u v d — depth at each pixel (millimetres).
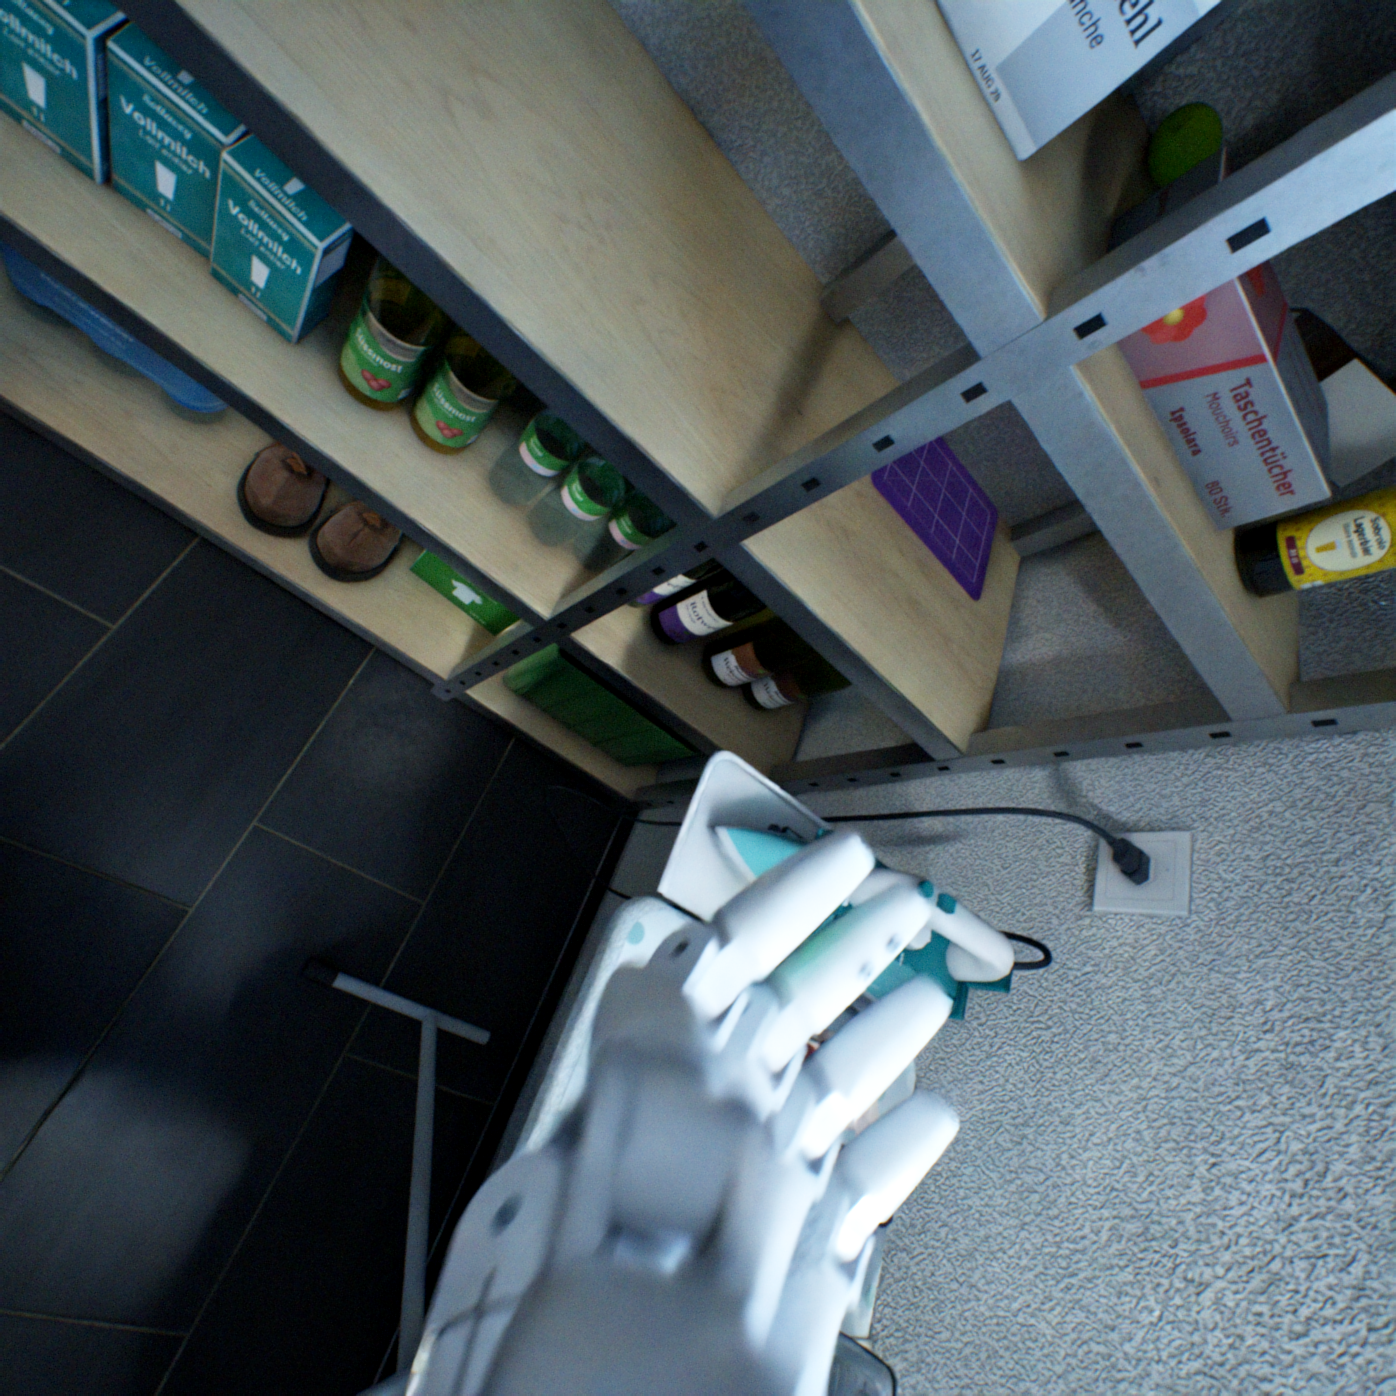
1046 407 474
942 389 487
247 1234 1045
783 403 767
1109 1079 622
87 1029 974
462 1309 82
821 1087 137
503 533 931
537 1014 1355
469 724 1371
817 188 783
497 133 590
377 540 1159
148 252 733
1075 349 437
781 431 757
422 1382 79
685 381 680
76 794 1004
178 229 740
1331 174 337
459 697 1307
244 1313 1031
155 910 1036
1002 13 392
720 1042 118
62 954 971
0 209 666
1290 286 716
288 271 715
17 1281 903
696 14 696
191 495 1069
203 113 631
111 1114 977
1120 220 530
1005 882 799
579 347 607
